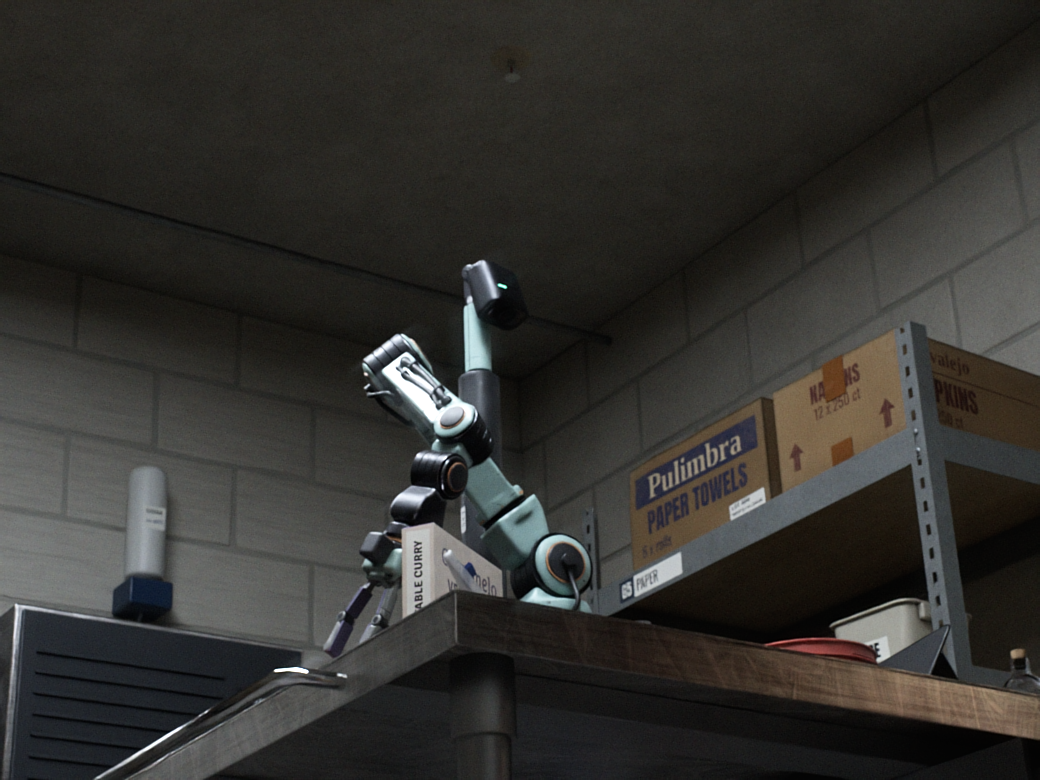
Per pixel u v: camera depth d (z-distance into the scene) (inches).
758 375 165.32
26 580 161.15
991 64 148.66
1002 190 144.85
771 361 164.19
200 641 138.39
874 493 129.17
